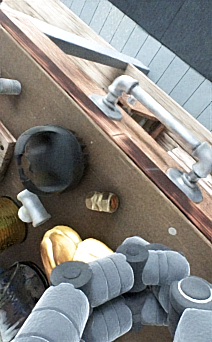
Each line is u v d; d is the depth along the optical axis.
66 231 0.318
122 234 0.282
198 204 0.308
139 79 0.905
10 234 0.381
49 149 0.251
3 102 0.362
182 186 0.308
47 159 0.254
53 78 0.297
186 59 0.980
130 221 0.270
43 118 0.316
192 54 0.961
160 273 0.131
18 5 1.192
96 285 0.116
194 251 0.232
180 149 0.866
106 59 0.797
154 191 0.242
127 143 0.273
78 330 0.095
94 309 0.131
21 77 0.323
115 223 0.285
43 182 0.274
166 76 1.050
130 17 1.077
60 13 1.050
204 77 0.961
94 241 0.295
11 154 0.379
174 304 0.120
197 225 0.230
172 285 0.128
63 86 0.291
